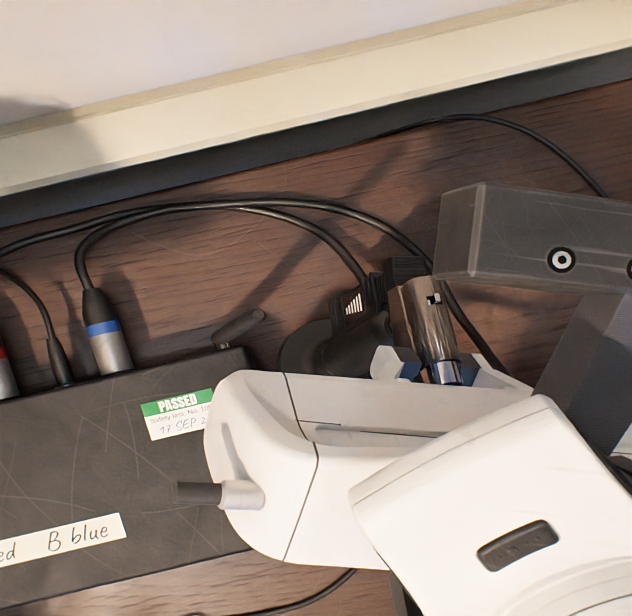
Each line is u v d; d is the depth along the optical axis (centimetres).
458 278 27.3
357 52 51.9
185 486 31.3
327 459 30.8
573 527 26.1
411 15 49.6
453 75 53.2
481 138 60.4
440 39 52.3
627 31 53.2
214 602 58.9
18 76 45.0
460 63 53.0
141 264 60.2
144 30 43.0
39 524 55.2
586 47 53.3
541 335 59.6
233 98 52.5
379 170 60.4
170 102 52.3
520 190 26.6
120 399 55.5
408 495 25.8
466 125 60.5
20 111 50.1
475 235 26.3
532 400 26.4
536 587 26.4
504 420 26.1
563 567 26.4
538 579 26.5
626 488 26.2
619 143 60.2
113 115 52.3
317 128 69.6
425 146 60.4
